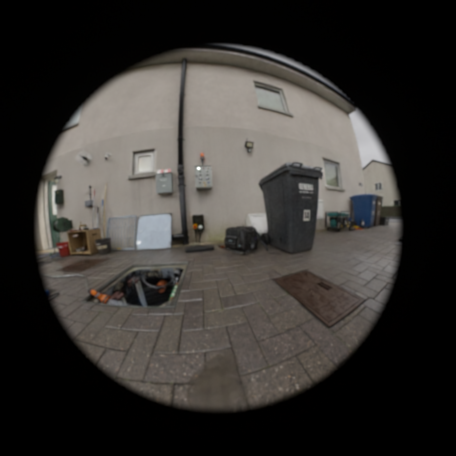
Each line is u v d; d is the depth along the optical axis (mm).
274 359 251
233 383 197
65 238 1716
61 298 417
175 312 499
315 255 1052
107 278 786
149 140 1853
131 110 1689
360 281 485
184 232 2001
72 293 496
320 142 2411
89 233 1417
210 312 502
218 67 1807
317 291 533
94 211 1813
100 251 1462
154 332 372
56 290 469
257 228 1907
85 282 642
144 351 281
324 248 1214
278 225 1338
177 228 2109
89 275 791
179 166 1877
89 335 274
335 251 1056
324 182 2521
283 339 316
